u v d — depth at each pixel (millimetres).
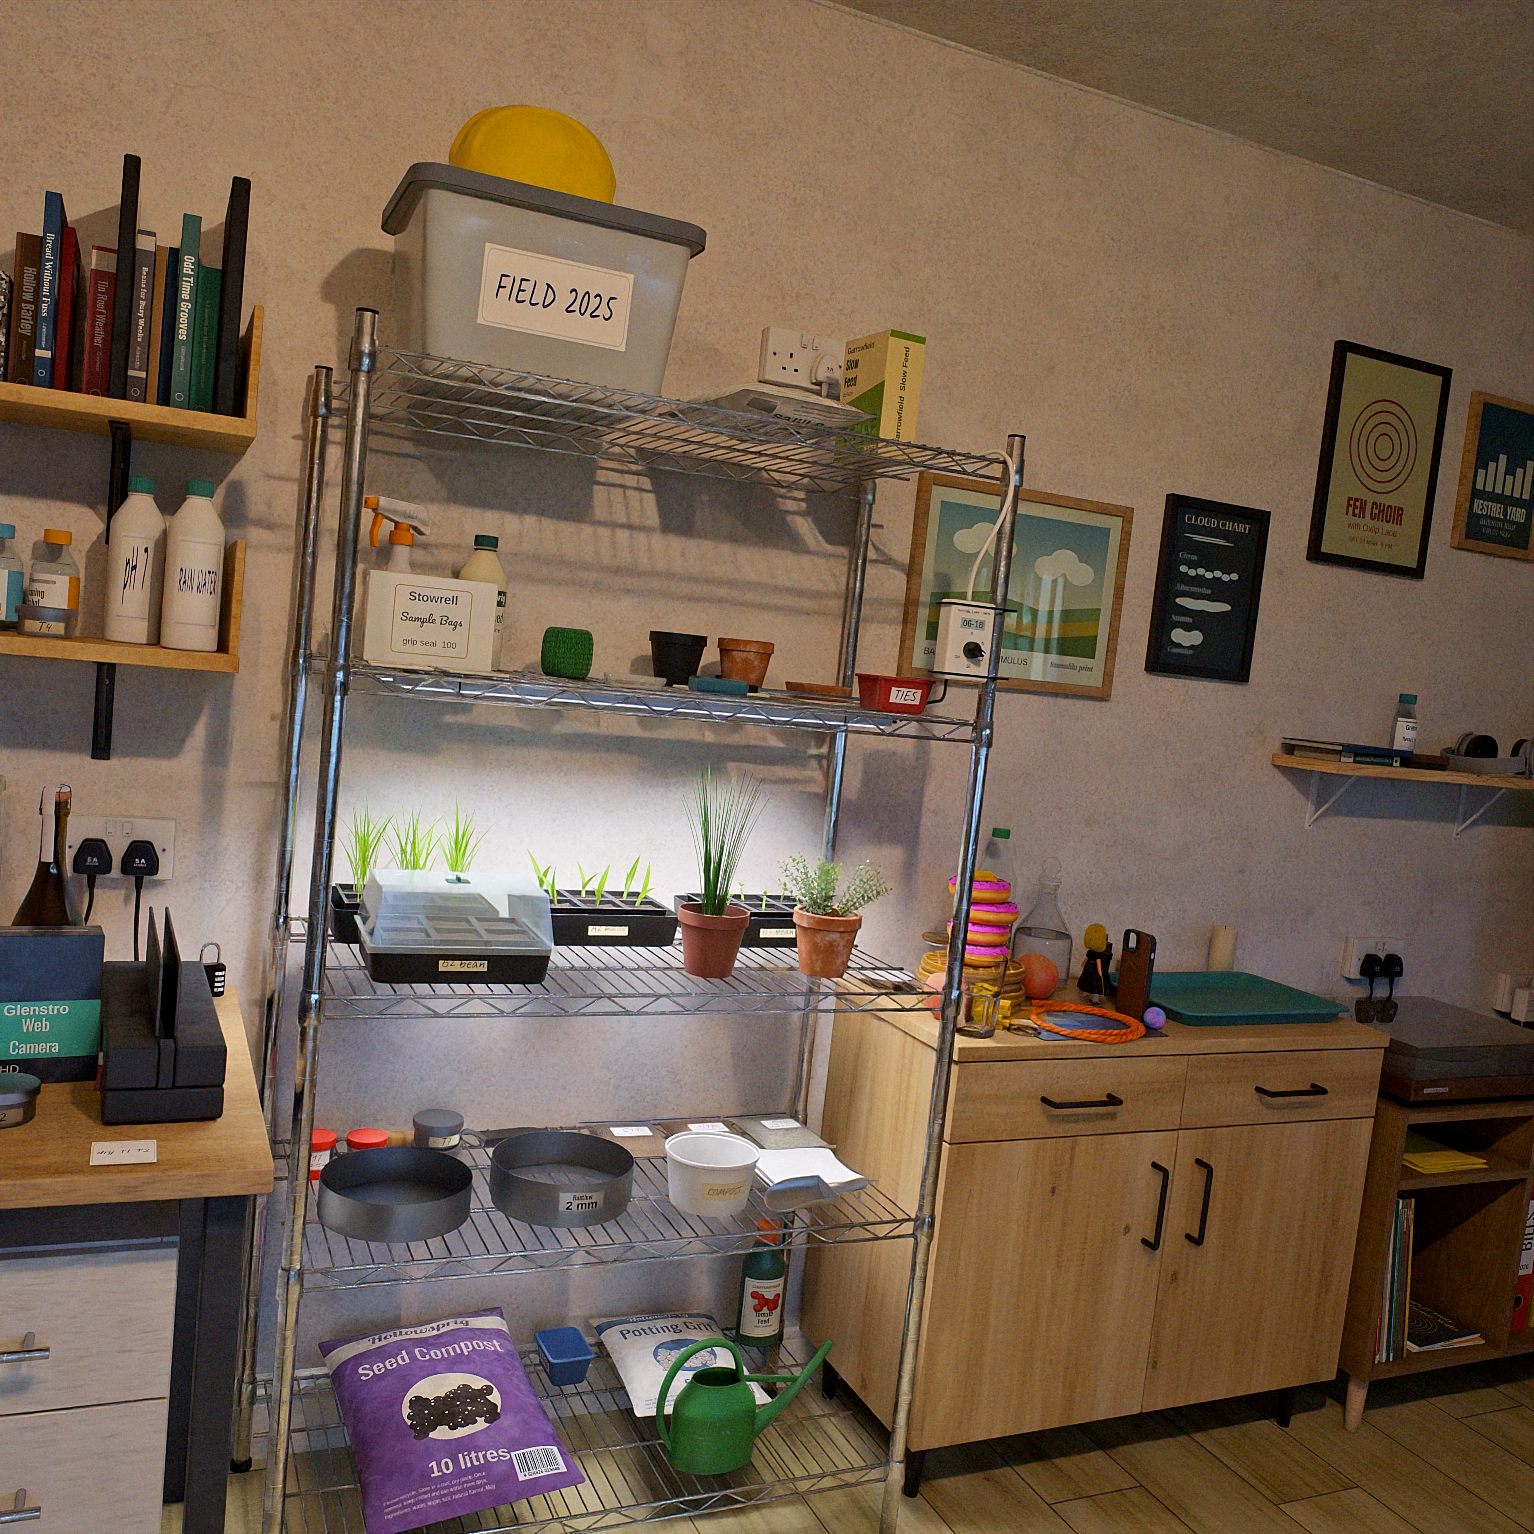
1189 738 2695
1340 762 2652
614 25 2083
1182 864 2725
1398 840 2963
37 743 1878
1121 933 2682
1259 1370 2385
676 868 2284
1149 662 2616
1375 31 2117
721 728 2288
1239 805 2768
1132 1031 2208
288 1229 1622
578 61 2067
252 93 1892
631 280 1771
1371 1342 2450
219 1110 1465
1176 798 2699
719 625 2266
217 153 1883
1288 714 2793
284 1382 1637
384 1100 2130
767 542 2283
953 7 2188
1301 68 2267
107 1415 1405
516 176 1730
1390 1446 2470
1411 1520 2245
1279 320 2667
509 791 2154
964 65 2329
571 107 2071
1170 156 2520
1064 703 2564
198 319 1772
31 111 1788
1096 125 2449
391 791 2080
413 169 1648
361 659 2003
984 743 1932
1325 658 2816
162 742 1942
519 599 2126
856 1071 2329
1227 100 2419
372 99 1956
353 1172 1890
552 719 2169
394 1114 2139
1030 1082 2109
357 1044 2103
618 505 2172
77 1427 1394
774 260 2231
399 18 1958
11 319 1687
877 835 2434
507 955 1727
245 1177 1355
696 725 2269
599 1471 2157
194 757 1962
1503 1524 2258
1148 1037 2215
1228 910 2788
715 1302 2410
